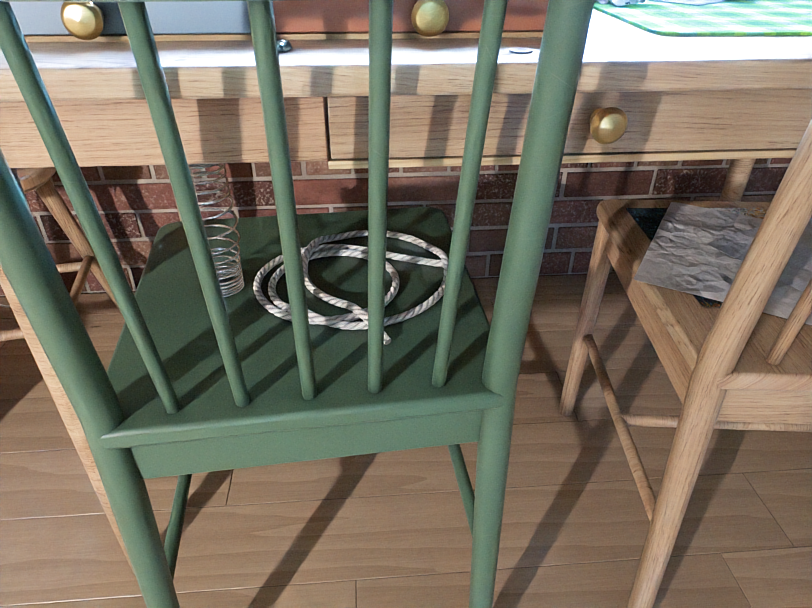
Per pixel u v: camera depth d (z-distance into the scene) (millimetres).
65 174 370
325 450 588
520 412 1189
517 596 869
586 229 1567
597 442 1123
